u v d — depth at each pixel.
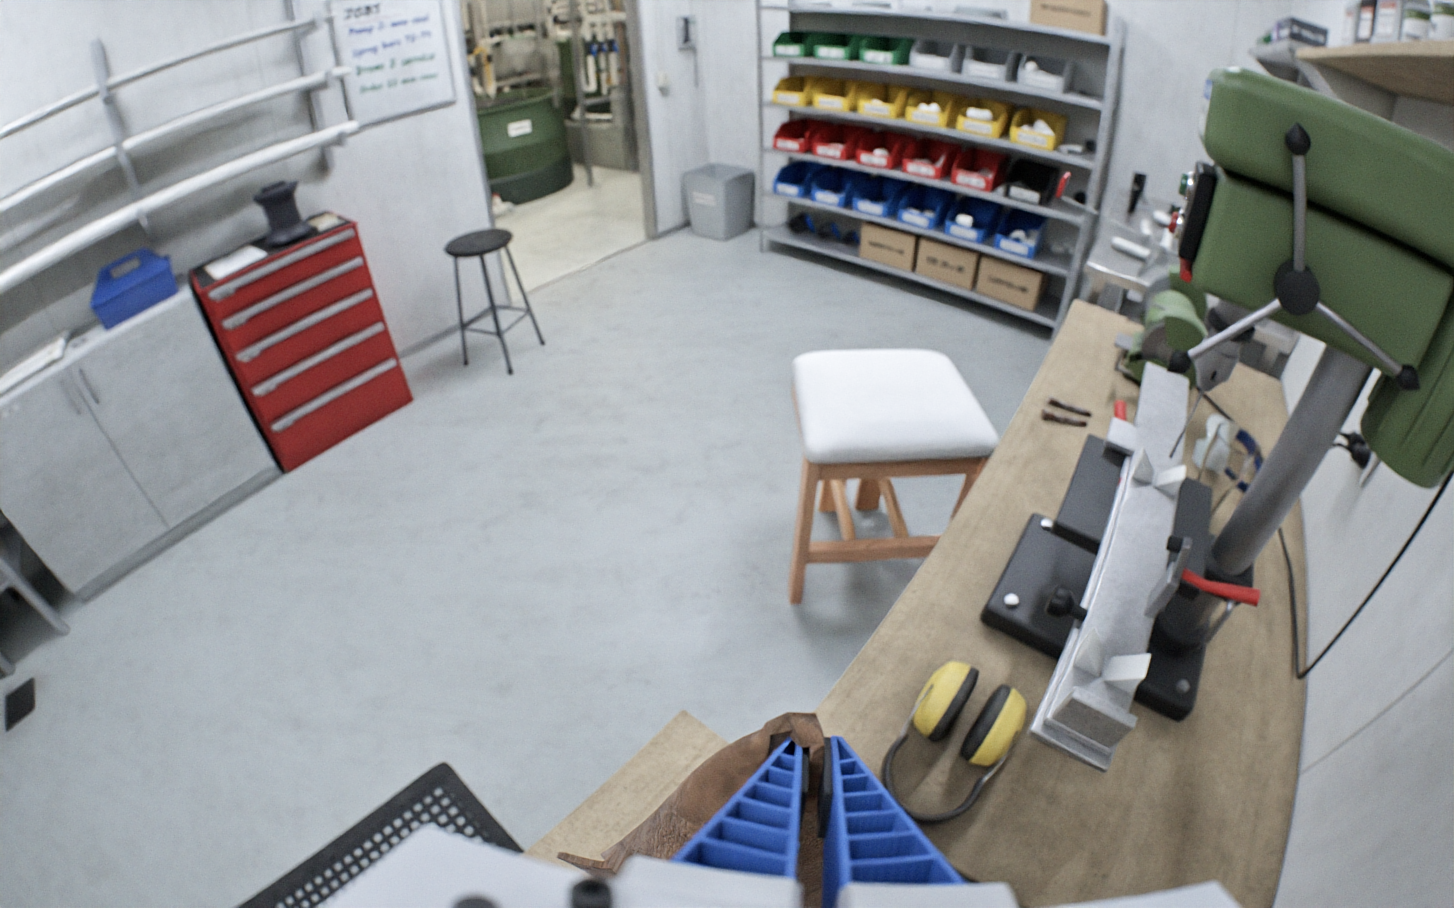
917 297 3.198
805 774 0.127
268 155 1.833
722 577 1.778
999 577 0.737
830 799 0.117
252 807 1.133
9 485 1.290
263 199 1.834
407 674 1.520
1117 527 0.532
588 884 0.060
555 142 5.095
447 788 1.240
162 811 1.059
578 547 1.906
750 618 1.651
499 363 2.866
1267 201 0.322
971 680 0.573
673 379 2.659
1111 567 0.493
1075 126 2.386
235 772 1.207
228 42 1.521
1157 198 2.029
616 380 2.679
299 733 1.336
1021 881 0.438
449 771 1.282
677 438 2.327
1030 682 0.632
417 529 1.991
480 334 3.125
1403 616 0.352
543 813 1.206
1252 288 0.361
